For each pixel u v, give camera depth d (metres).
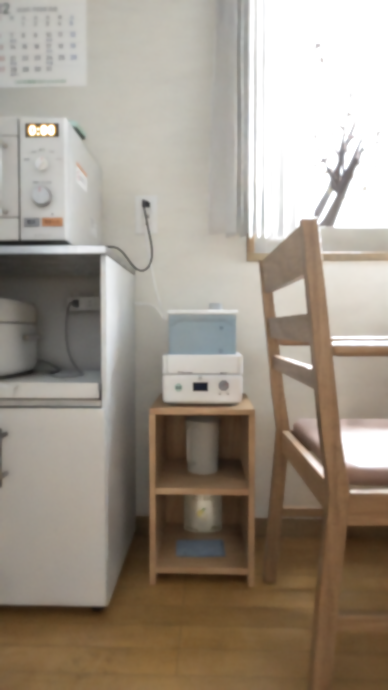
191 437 1.498
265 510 1.517
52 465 1.076
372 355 0.748
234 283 1.496
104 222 1.503
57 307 1.493
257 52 1.357
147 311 1.508
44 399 1.090
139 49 1.481
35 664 0.939
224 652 0.974
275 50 1.425
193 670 0.923
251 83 1.436
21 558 1.086
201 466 1.414
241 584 1.233
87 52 1.486
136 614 1.103
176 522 1.509
